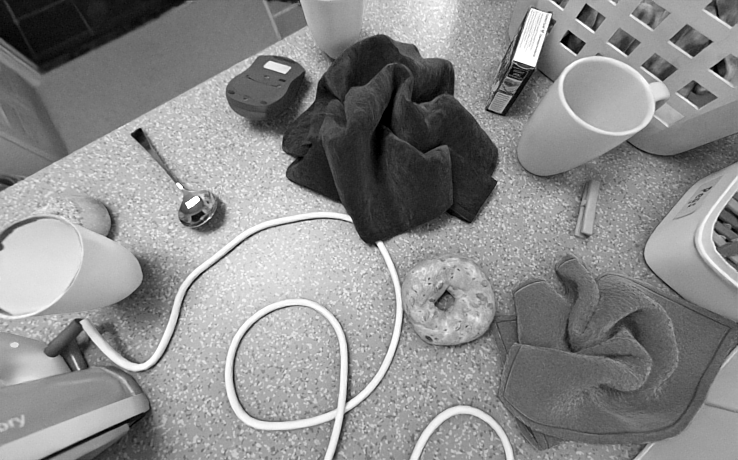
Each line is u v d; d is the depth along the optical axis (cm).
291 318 29.5
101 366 28.1
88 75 147.4
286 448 26.4
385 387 27.8
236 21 158.0
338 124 30.6
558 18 32.1
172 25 156.9
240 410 26.7
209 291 30.2
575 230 32.0
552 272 31.0
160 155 34.5
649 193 33.6
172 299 29.9
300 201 33.0
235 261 31.0
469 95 37.2
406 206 30.6
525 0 34.1
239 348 28.7
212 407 27.2
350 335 29.1
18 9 159.1
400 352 28.7
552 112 26.1
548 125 27.0
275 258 31.2
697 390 26.6
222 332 29.1
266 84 33.2
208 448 26.3
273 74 34.3
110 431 22.4
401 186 30.5
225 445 26.4
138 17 158.2
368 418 27.1
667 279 29.9
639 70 29.4
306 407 27.3
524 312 27.6
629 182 34.0
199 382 27.8
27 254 24.2
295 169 31.1
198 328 29.1
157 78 147.2
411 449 26.4
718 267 24.8
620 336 26.3
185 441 26.5
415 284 27.7
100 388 24.4
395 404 27.4
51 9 159.3
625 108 27.3
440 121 29.4
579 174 34.2
